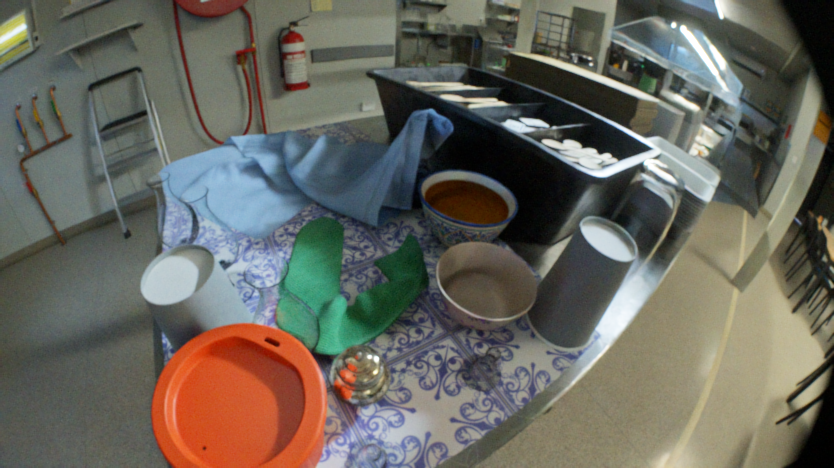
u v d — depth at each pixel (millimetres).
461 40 4934
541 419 963
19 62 959
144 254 1693
